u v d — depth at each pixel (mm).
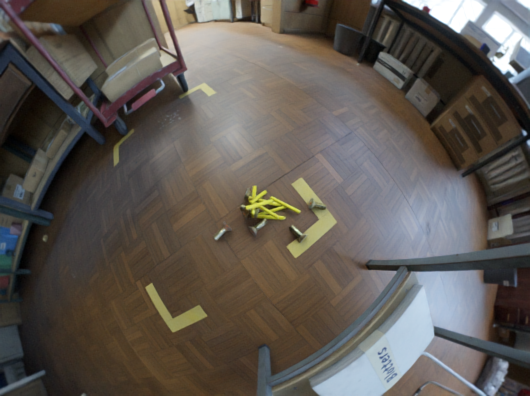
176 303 351
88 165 509
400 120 604
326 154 494
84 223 406
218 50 832
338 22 896
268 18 1035
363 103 612
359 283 372
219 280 379
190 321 335
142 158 496
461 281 306
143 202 440
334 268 389
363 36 694
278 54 771
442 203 450
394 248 398
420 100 620
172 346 299
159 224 420
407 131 579
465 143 375
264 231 420
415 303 162
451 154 548
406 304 172
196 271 384
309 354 306
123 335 279
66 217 407
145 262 382
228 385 259
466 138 351
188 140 512
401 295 196
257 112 550
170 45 1138
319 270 388
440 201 453
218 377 270
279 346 319
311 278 382
